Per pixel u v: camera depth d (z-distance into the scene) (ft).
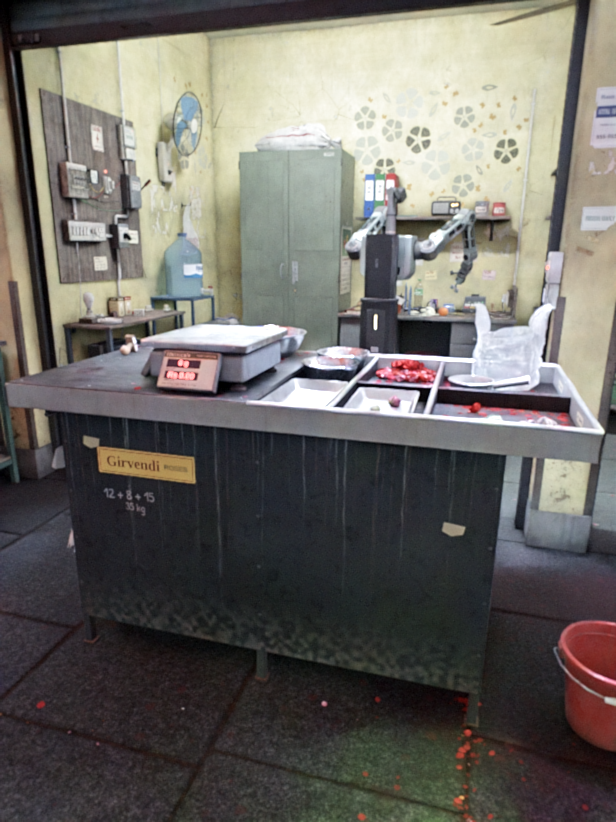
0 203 9.057
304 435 4.778
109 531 5.621
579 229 6.945
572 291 7.145
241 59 14.958
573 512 7.861
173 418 4.825
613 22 6.328
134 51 11.985
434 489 4.593
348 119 14.629
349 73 14.342
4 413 9.781
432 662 5.010
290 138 13.932
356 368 6.295
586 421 4.309
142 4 8.148
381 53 14.030
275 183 14.016
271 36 14.613
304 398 5.331
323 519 4.940
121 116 11.751
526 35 13.124
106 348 10.941
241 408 4.624
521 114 13.559
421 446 4.296
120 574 5.731
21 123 9.103
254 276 14.792
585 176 6.784
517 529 8.613
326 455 4.771
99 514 5.600
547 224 14.017
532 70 13.269
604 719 4.714
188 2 7.954
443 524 4.650
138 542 5.562
